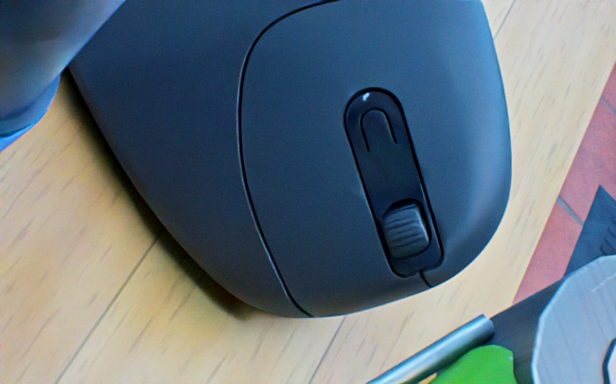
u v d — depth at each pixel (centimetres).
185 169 29.8
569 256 182.4
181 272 31.1
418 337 34.4
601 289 11.3
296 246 29.1
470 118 28.4
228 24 29.6
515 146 39.5
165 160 29.9
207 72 29.6
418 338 34.4
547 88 41.4
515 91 40.4
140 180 30.2
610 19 44.7
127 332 29.6
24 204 29.4
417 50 28.7
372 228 28.6
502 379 11.2
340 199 28.7
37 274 28.9
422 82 28.6
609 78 203.3
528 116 40.3
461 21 28.9
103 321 29.4
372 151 28.7
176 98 29.8
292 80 29.1
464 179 28.3
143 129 30.1
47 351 28.3
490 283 36.7
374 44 28.9
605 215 189.4
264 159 29.2
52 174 30.1
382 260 28.6
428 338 34.6
